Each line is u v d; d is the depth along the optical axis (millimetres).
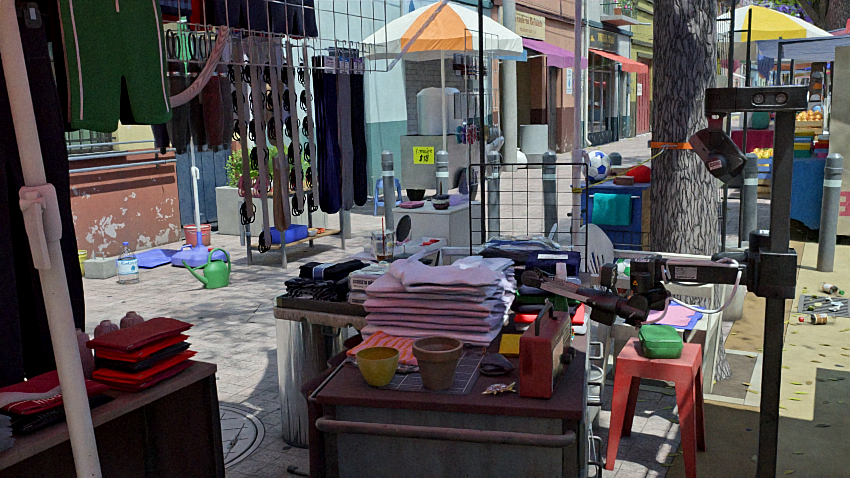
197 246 6955
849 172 6970
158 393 1502
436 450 1697
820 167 7224
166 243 8052
